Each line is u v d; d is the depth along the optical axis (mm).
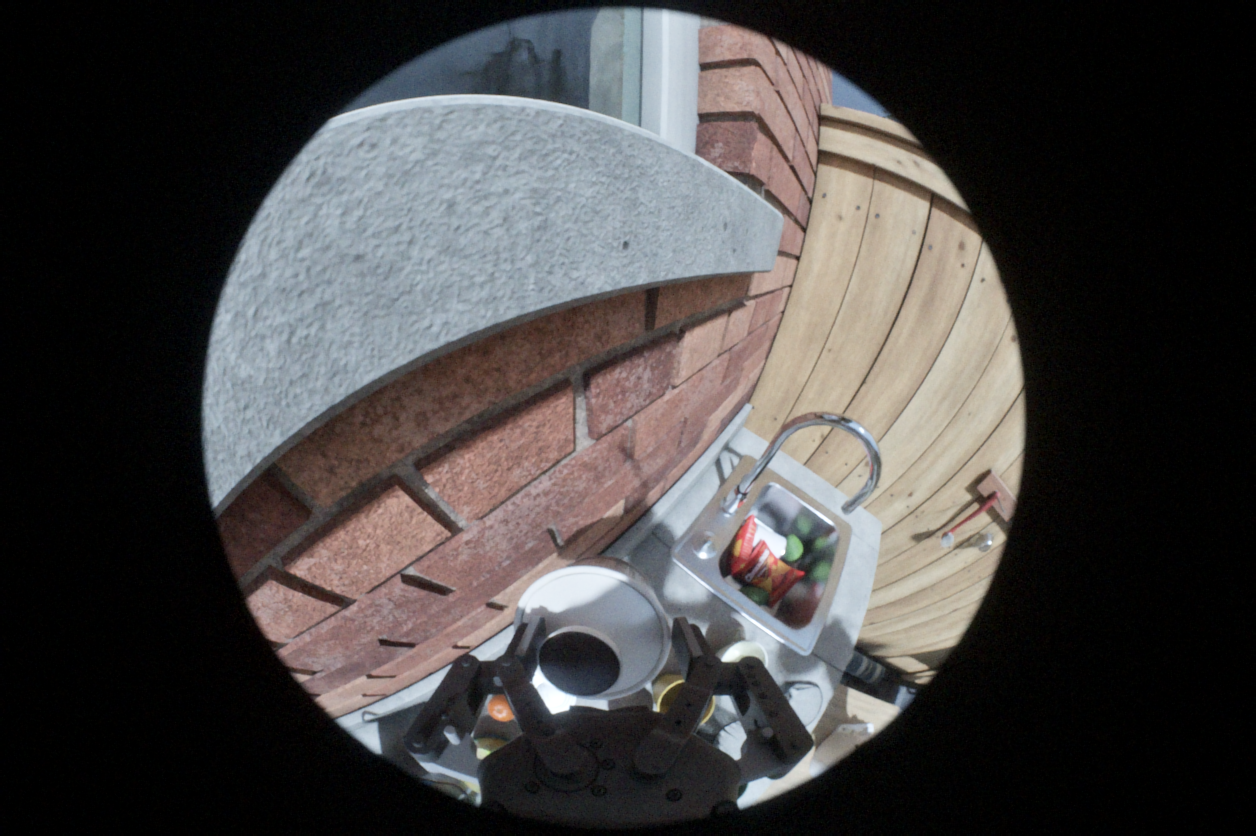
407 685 176
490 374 104
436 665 205
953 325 194
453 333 57
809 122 159
